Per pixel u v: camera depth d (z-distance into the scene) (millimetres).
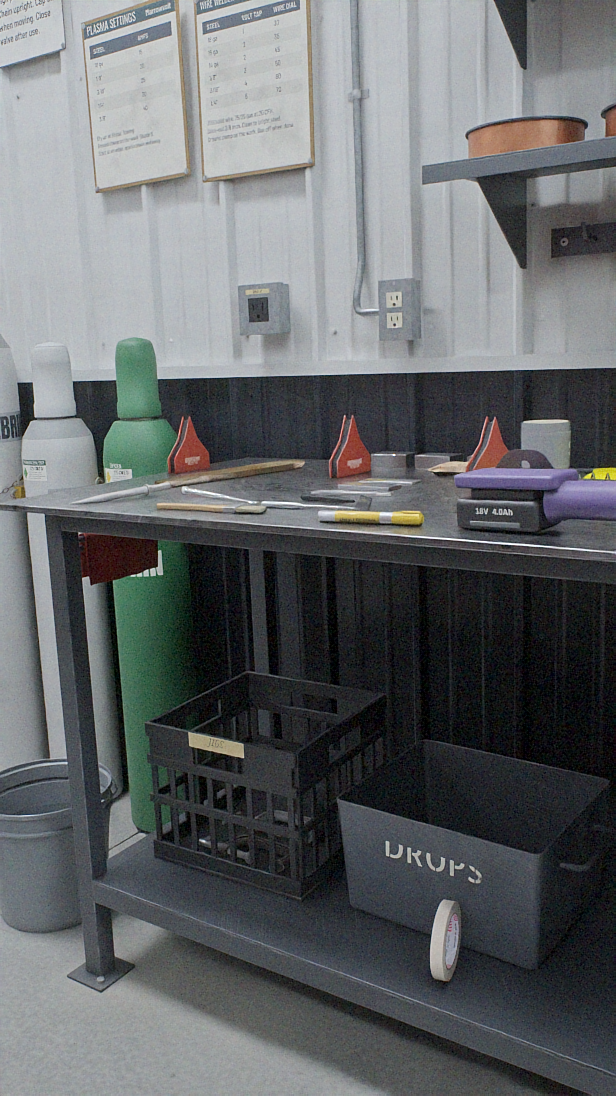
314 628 2269
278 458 2185
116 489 1782
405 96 1894
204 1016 1734
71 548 1704
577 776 1701
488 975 1487
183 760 1791
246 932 1623
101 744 2532
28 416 2682
